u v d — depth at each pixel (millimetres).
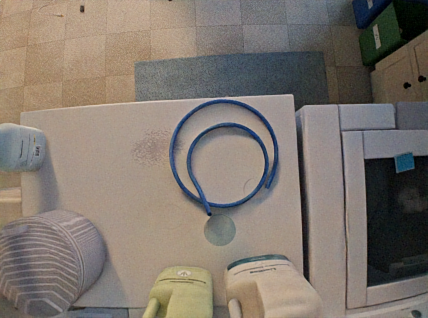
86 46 1527
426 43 968
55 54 1525
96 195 590
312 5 1547
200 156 595
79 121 597
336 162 597
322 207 592
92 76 1520
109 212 589
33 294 436
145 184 592
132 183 592
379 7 1277
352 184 592
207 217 590
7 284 437
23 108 1511
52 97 1514
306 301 376
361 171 593
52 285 437
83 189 591
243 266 529
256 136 587
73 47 1527
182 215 590
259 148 597
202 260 586
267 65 1523
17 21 1533
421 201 593
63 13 1536
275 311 363
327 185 594
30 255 439
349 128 601
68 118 597
